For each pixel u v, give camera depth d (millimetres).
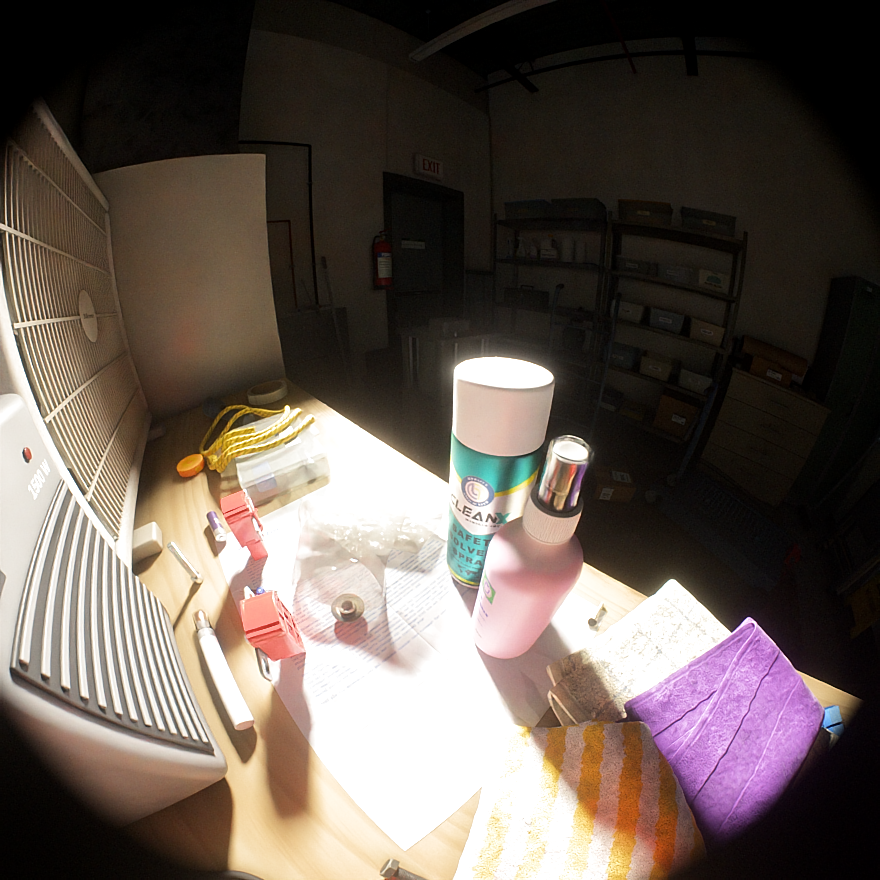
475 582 225
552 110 1672
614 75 1065
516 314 3096
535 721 127
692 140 1016
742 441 1317
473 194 2474
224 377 668
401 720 134
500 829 55
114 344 323
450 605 219
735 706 69
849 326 526
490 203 2684
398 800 83
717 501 1147
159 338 505
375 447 440
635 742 77
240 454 339
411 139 1764
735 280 1341
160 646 112
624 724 90
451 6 786
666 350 2042
